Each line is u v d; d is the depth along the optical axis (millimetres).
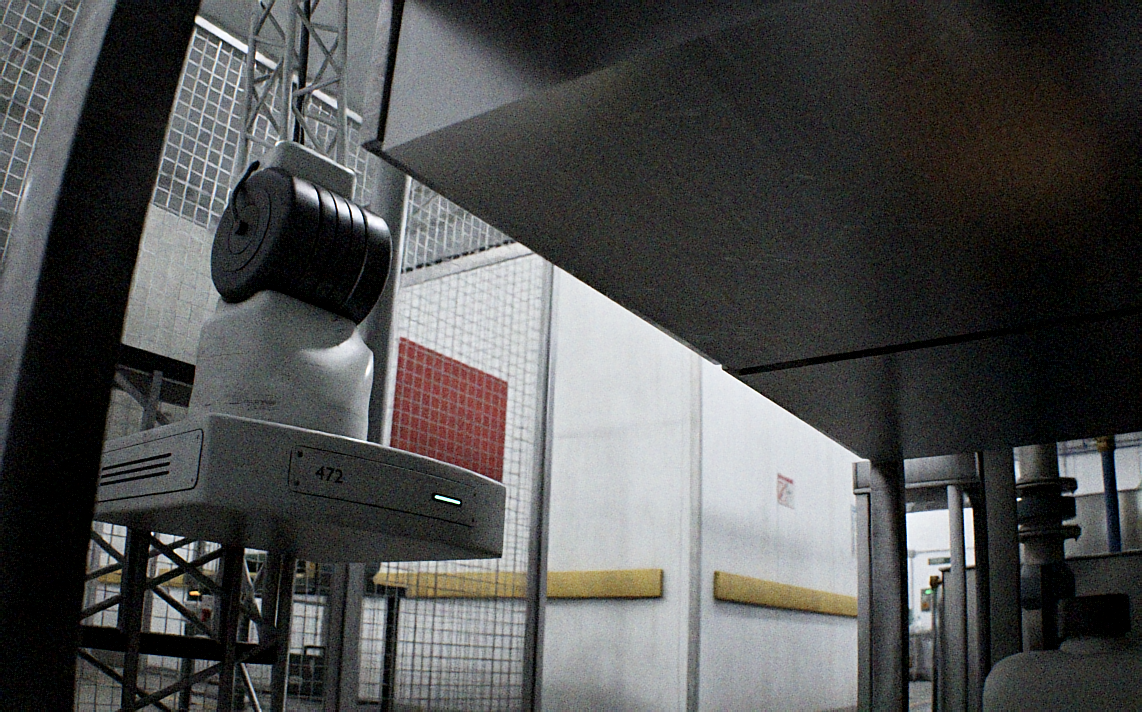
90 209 312
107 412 309
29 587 273
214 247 953
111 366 313
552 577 5276
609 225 570
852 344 757
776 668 5553
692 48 397
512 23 461
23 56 7719
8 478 273
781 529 5881
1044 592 1427
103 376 309
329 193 945
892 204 522
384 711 3640
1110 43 359
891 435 1051
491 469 3678
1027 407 919
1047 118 422
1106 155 447
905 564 1171
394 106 498
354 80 8281
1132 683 464
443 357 3499
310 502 772
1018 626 1407
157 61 342
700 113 446
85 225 309
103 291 313
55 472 288
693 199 532
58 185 303
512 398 5859
